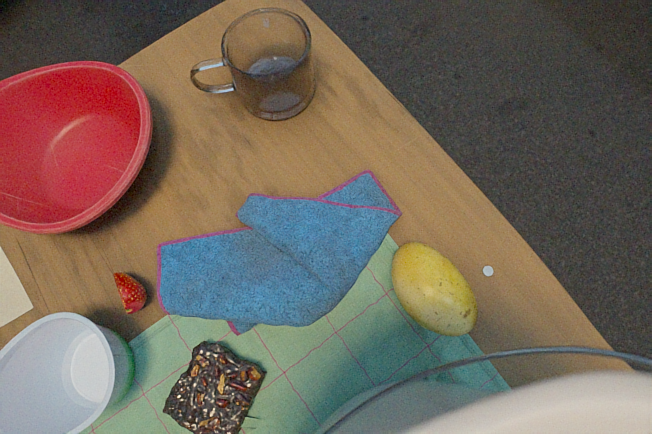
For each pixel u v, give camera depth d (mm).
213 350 315
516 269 349
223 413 301
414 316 306
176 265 347
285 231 326
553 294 342
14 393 284
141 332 338
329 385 324
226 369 309
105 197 314
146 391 323
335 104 397
